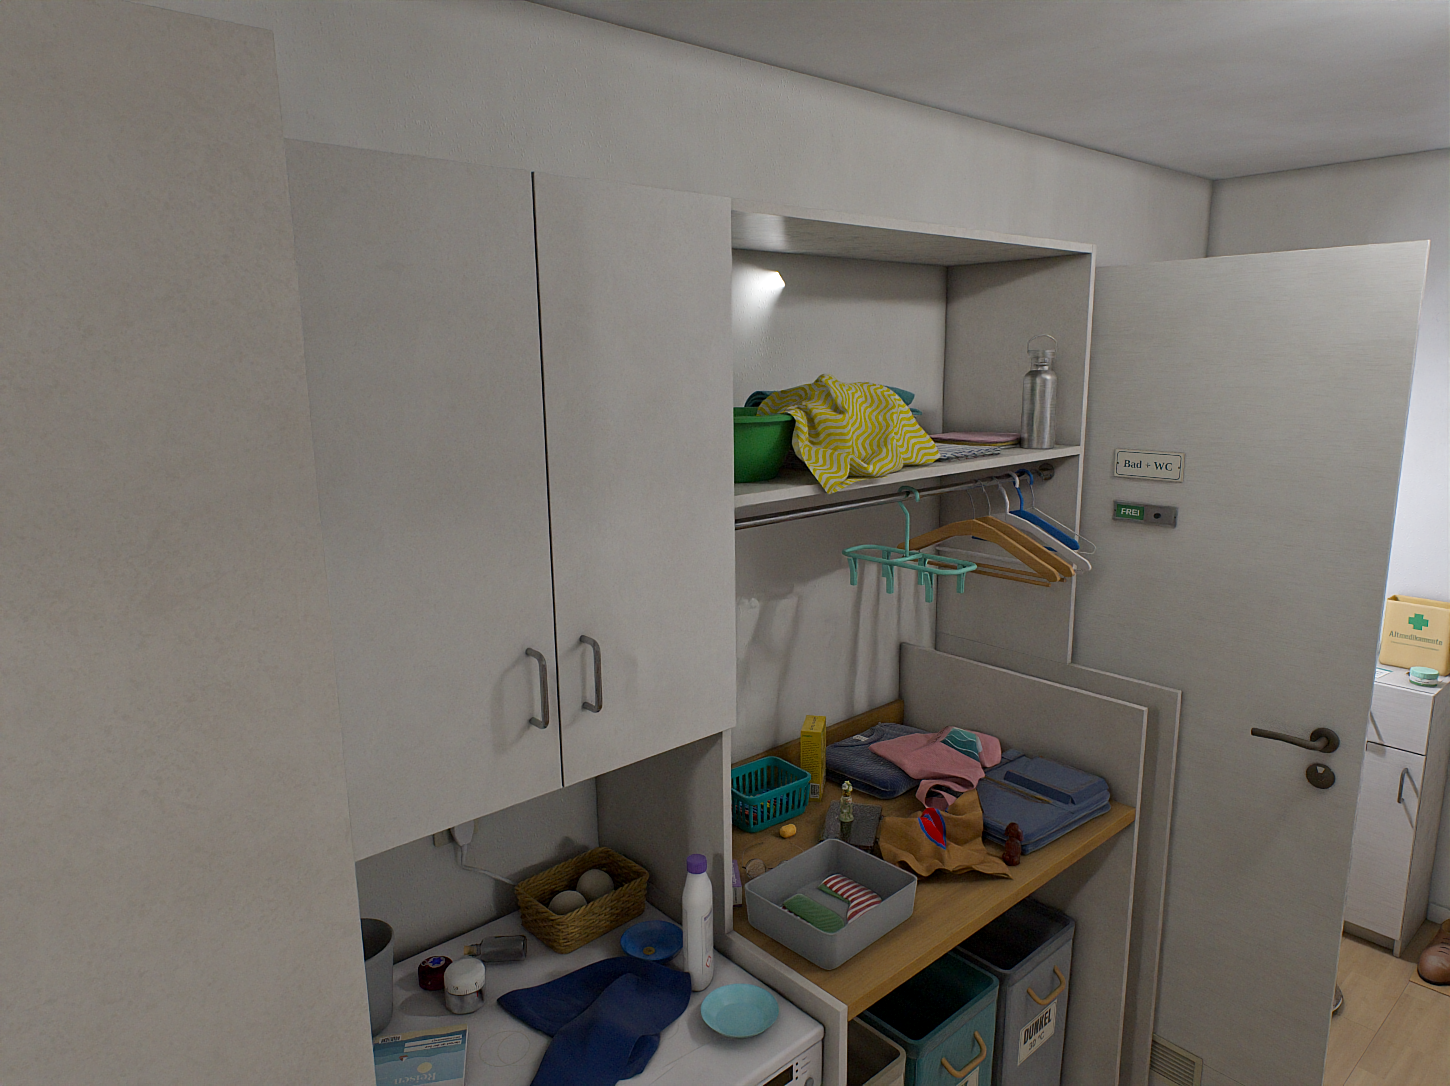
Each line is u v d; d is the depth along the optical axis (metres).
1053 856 1.809
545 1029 1.399
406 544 1.100
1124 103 2.205
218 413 0.773
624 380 1.270
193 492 0.769
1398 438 1.749
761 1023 1.411
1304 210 3.055
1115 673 2.234
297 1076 0.896
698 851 1.605
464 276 1.101
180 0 1.213
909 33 1.701
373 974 1.375
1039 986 2.050
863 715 2.340
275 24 1.289
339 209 1.000
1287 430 1.886
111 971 0.778
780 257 1.965
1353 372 1.788
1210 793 2.103
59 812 0.738
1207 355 1.980
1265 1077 2.098
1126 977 2.086
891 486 2.313
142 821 0.777
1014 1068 2.033
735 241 1.757
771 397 1.775
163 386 0.745
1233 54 1.848
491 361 1.139
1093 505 2.217
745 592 2.032
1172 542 2.089
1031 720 2.160
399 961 1.608
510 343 1.152
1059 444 2.177
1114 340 2.125
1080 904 2.130
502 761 1.226
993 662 2.396
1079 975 2.158
